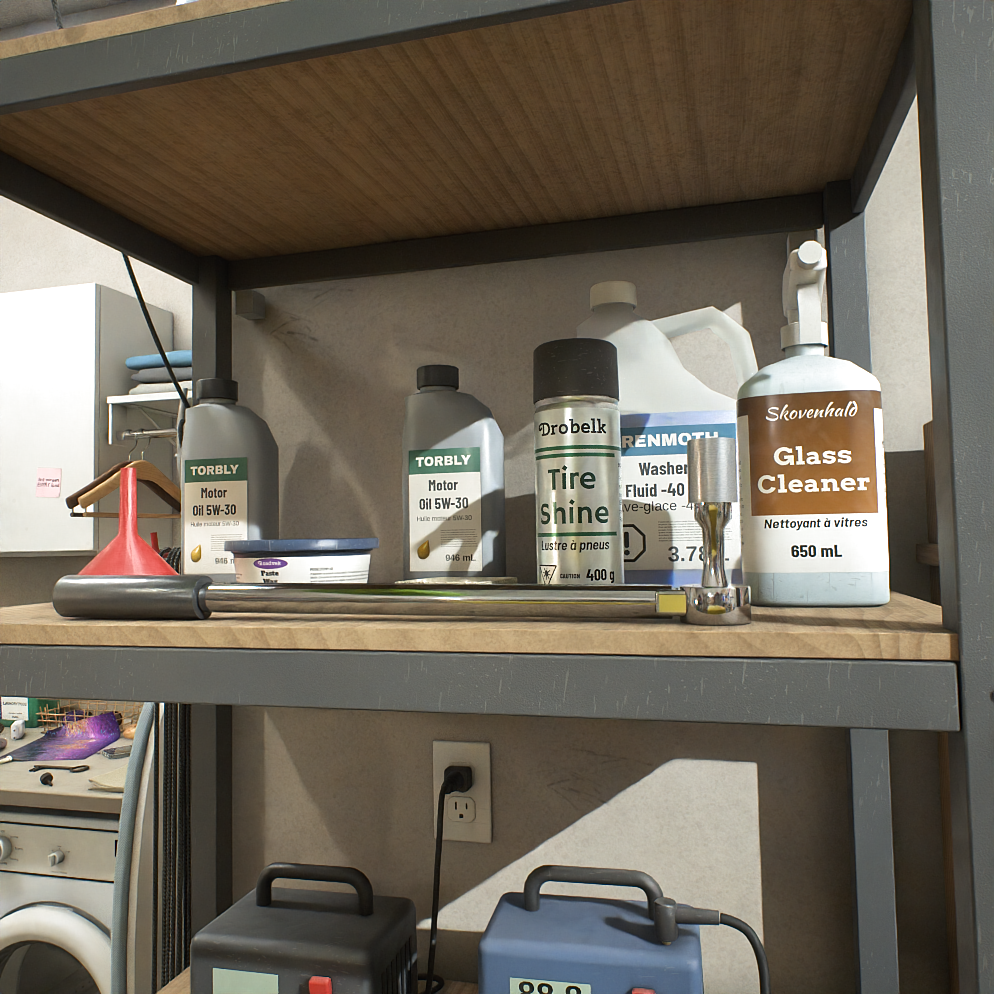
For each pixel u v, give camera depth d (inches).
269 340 42.17
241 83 25.34
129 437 85.77
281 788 40.80
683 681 18.11
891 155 35.02
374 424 40.47
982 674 16.60
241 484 35.56
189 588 22.64
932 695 16.84
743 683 17.79
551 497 24.45
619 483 24.83
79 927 66.58
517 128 28.45
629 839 36.42
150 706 46.67
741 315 36.28
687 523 29.83
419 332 40.10
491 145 29.65
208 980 31.10
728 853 35.34
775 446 23.74
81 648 22.13
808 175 32.63
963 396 16.93
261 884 33.84
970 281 17.00
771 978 34.67
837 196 33.14
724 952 35.19
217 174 31.56
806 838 34.58
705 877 35.53
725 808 35.46
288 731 40.85
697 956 28.66
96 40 22.98
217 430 36.03
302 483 41.31
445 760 38.51
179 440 40.28
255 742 41.28
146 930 44.34
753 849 35.09
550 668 18.87
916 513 34.11
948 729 16.74
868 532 23.08
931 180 17.67
